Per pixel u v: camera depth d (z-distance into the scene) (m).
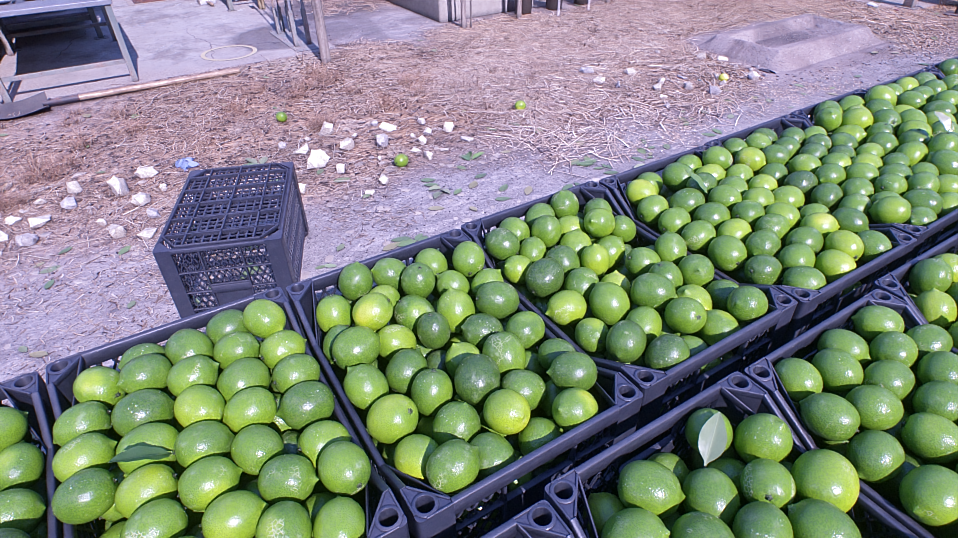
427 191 2.518
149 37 4.656
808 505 0.661
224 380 0.838
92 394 0.831
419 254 1.096
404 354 0.885
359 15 5.160
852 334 0.893
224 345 0.892
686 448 0.875
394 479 0.727
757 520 0.641
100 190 2.564
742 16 4.905
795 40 4.234
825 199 1.272
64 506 0.687
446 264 1.096
